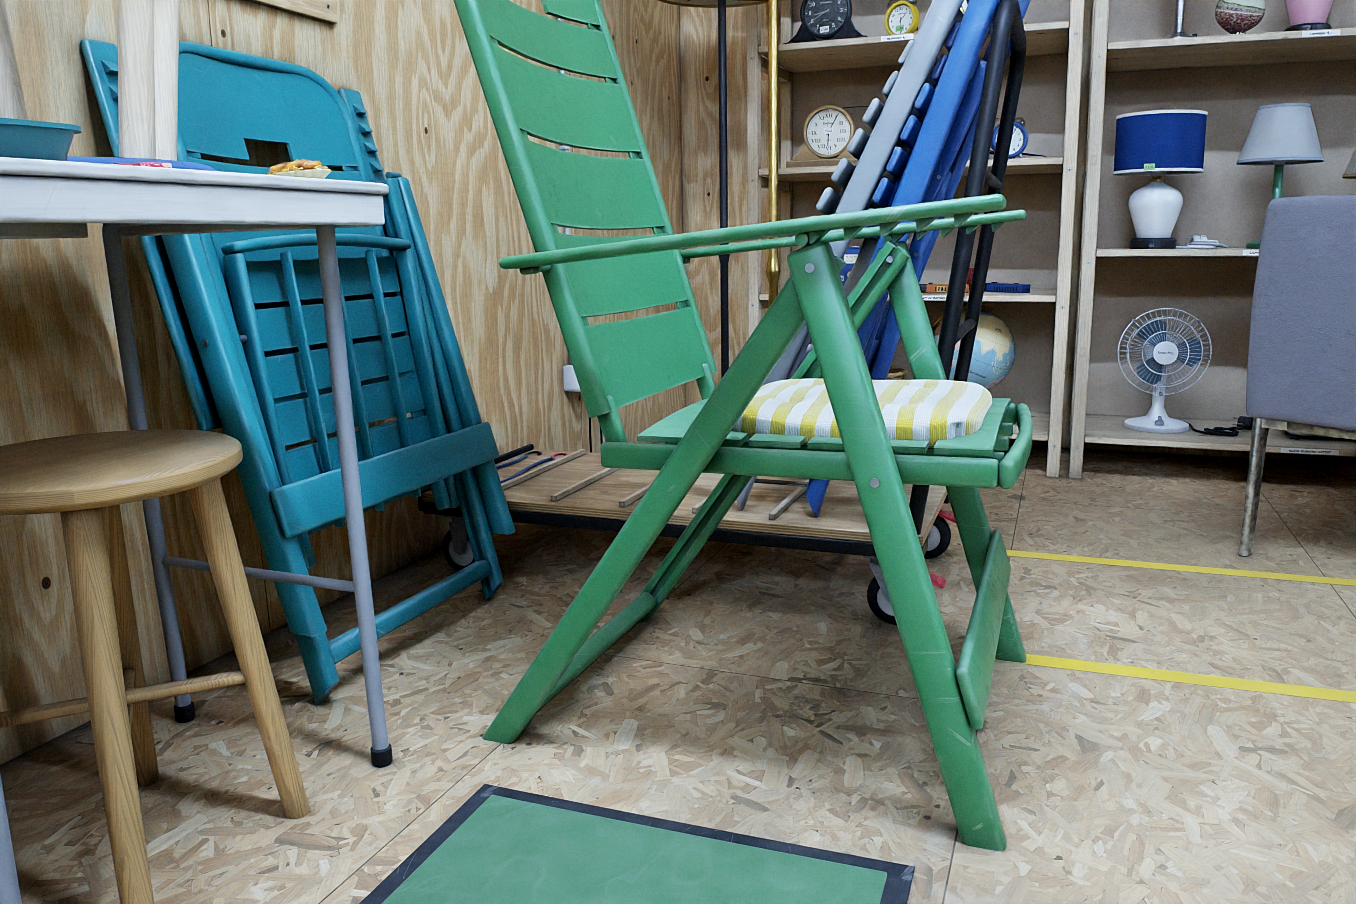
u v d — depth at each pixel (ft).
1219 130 9.034
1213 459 9.570
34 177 2.352
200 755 4.237
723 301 8.912
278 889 3.327
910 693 4.728
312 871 3.426
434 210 6.815
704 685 4.863
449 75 6.874
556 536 7.426
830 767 4.072
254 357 4.576
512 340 7.892
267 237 4.692
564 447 8.835
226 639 5.286
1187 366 9.529
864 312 4.894
